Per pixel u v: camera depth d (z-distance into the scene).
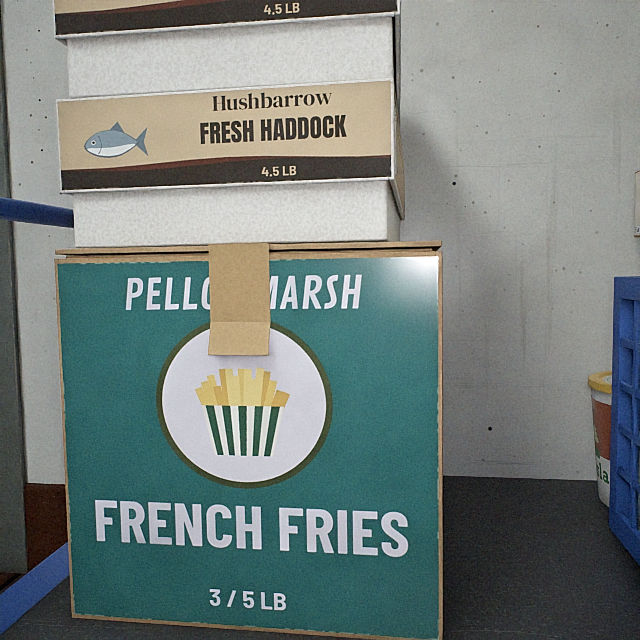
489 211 0.897
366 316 0.478
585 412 0.899
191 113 0.491
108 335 0.511
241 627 0.514
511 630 0.508
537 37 0.869
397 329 0.476
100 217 0.516
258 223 0.497
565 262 0.887
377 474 0.487
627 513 0.661
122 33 0.489
